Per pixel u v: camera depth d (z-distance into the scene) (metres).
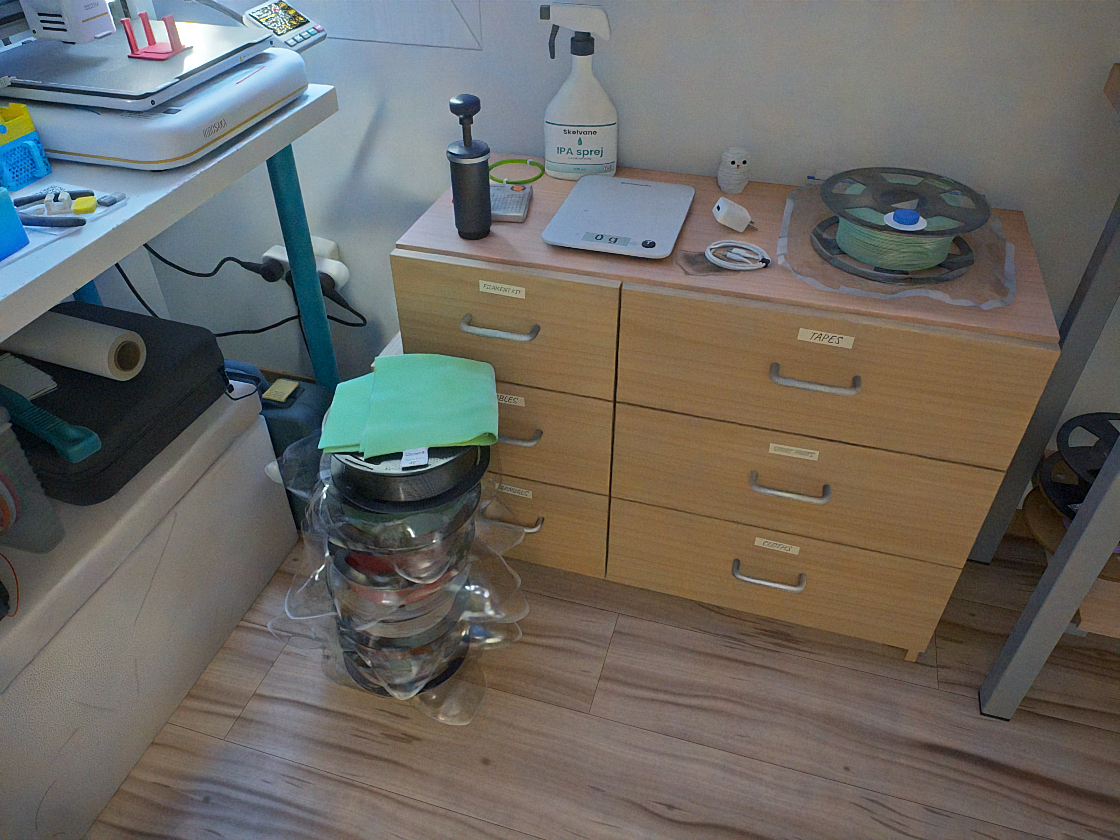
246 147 1.013
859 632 1.264
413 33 1.281
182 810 1.129
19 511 1.012
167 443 1.165
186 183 0.925
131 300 1.709
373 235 1.533
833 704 1.243
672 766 1.171
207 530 1.238
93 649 1.054
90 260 0.816
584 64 1.162
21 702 0.958
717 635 1.341
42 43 1.056
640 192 1.180
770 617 1.302
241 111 1.002
